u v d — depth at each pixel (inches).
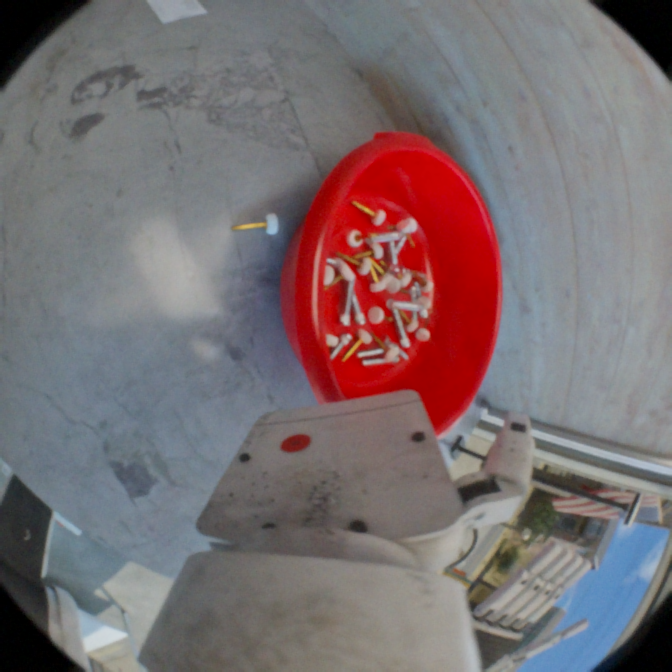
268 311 12.92
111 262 8.14
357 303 15.23
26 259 5.22
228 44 7.74
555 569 3.96
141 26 3.73
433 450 3.21
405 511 2.37
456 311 18.77
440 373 17.73
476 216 14.61
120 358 8.95
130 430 9.38
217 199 10.44
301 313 8.03
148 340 9.68
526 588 4.16
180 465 10.98
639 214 6.95
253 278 12.20
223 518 2.60
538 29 3.50
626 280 10.04
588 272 12.42
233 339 12.07
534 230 14.10
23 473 4.97
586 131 6.75
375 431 3.98
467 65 8.71
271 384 13.56
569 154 8.70
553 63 4.90
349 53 12.17
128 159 7.39
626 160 5.72
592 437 18.80
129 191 7.90
